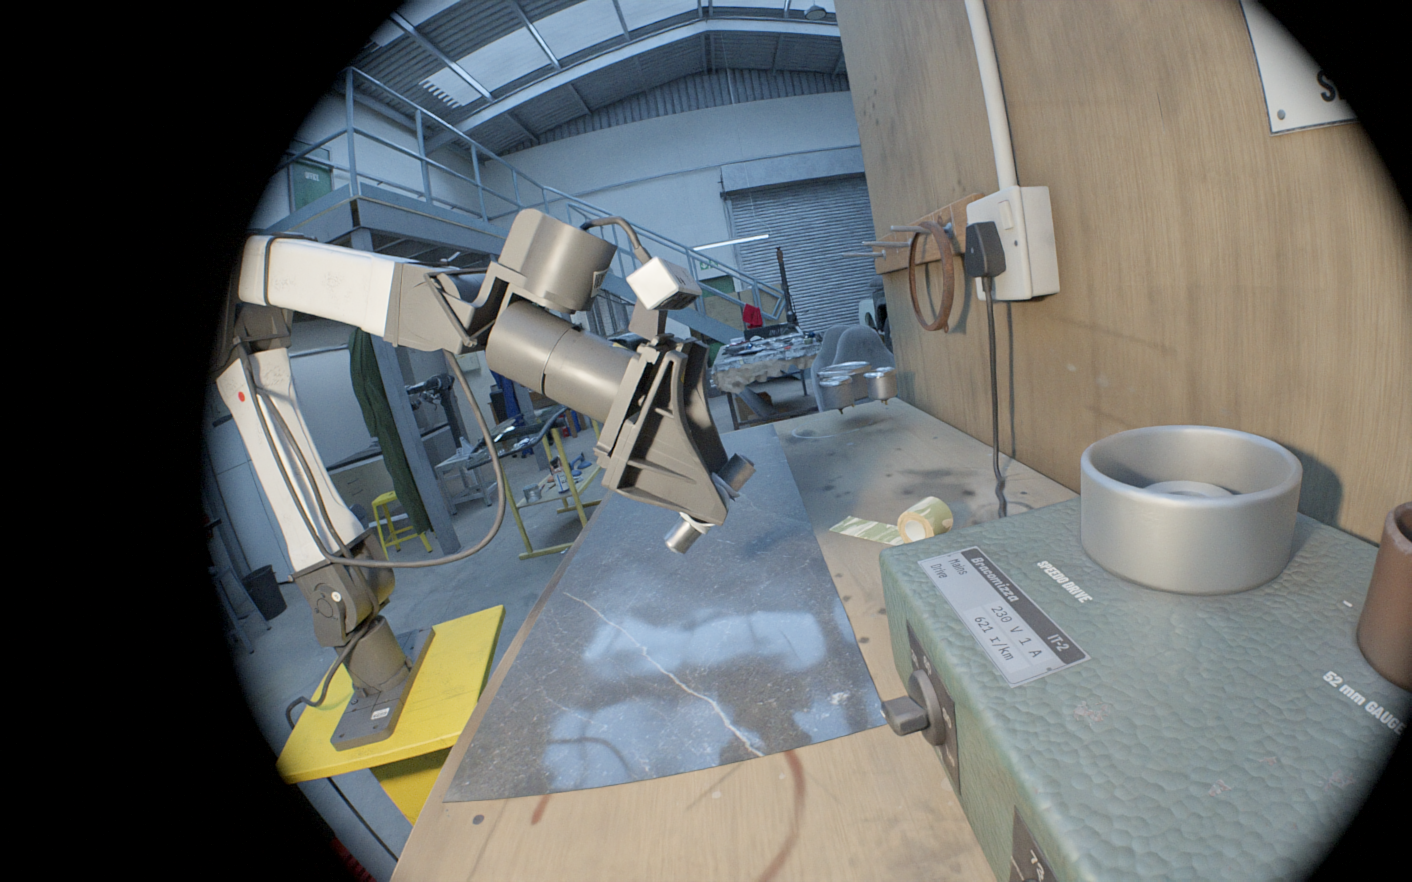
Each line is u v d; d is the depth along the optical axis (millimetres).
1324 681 140
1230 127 257
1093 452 272
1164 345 385
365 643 383
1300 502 282
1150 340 400
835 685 336
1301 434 273
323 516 325
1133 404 442
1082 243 453
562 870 218
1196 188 306
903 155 817
